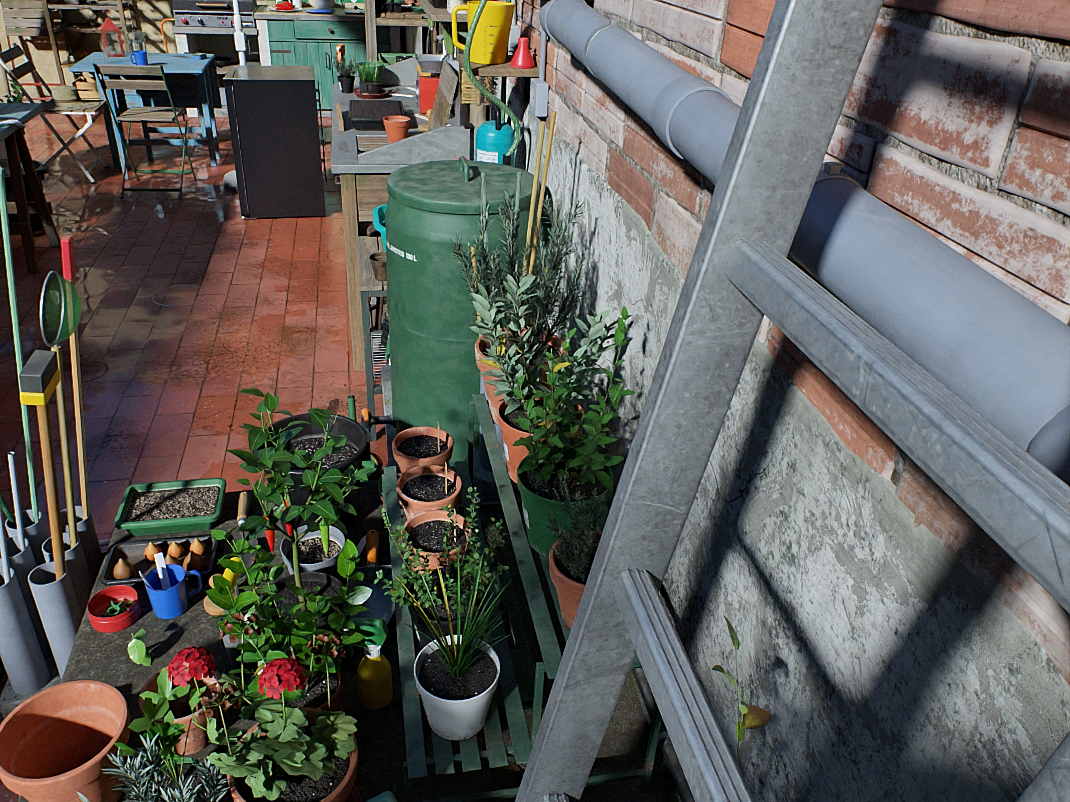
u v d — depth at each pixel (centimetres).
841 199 77.5
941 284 63.7
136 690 165.6
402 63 447.9
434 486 181.5
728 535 125.3
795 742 108.3
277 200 516.1
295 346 376.7
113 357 360.5
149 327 386.5
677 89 111.6
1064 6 61.3
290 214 522.2
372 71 418.0
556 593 143.0
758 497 114.9
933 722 80.8
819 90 52.6
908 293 65.6
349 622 150.0
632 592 67.8
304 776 133.3
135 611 180.0
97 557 213.0
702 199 128.9
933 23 76.1
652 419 63.0
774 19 51.2
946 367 60.9
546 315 172.6
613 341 177.6
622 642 74.6
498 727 141.8
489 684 136.4
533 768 81.6
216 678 154.1
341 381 351.4
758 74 52.5
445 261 207.5
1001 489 33.8
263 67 514.6
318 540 192.6
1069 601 30.4
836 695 97.7
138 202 538.3
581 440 151.2
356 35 735.5
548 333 181.4
